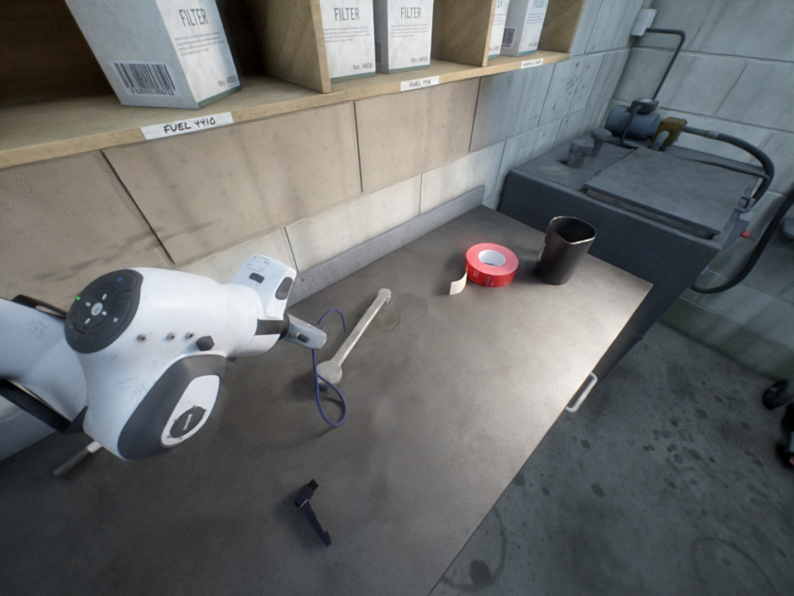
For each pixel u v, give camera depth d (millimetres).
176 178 519
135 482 522
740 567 1118
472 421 607
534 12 674
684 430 1477
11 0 326
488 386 662
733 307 1665
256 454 557
